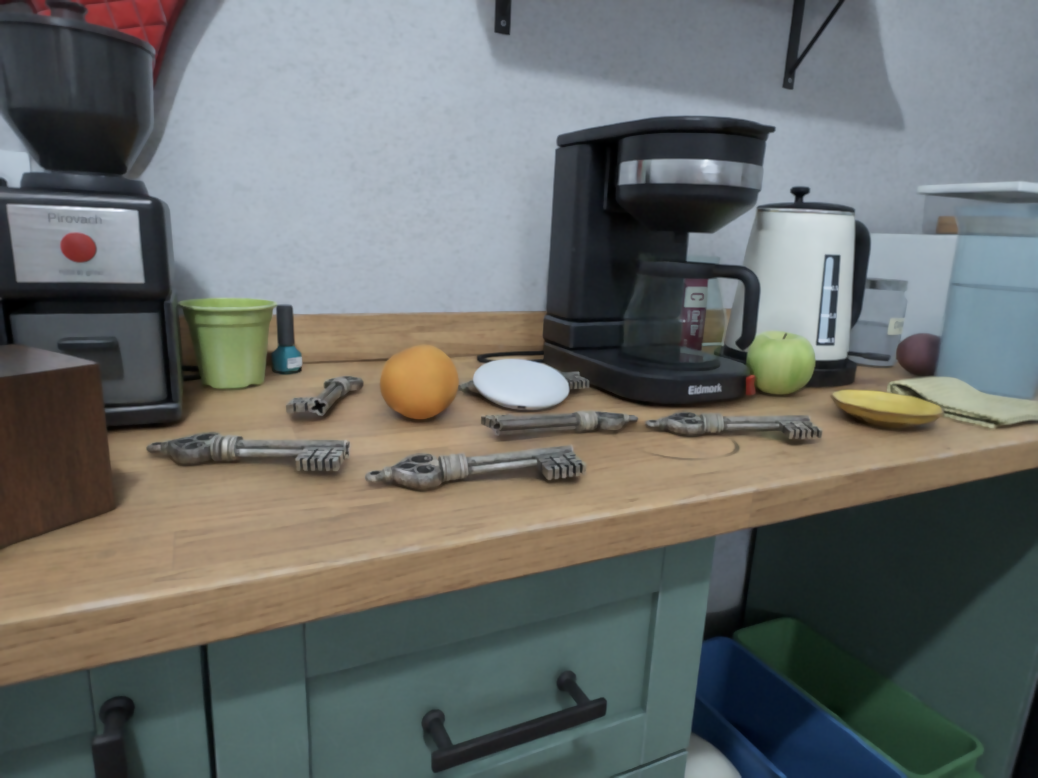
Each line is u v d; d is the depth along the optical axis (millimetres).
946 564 942
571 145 738
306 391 668
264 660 359
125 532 356
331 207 803
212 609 314
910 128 1219
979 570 902
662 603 488
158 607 302
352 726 404
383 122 806
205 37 705
